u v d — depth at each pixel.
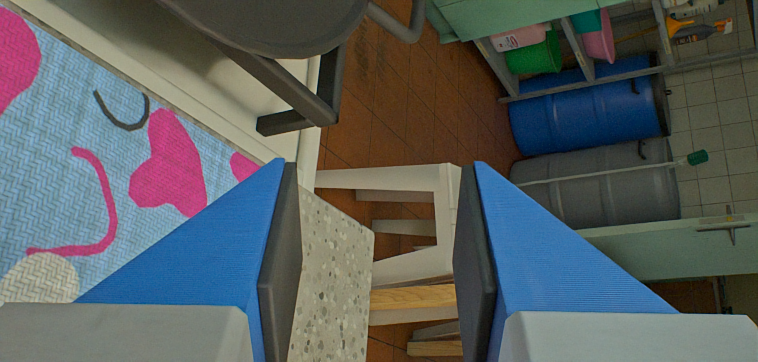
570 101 3.582
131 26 0.255
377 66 2.367
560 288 0.085
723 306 5.298
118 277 0.085
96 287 0.083
